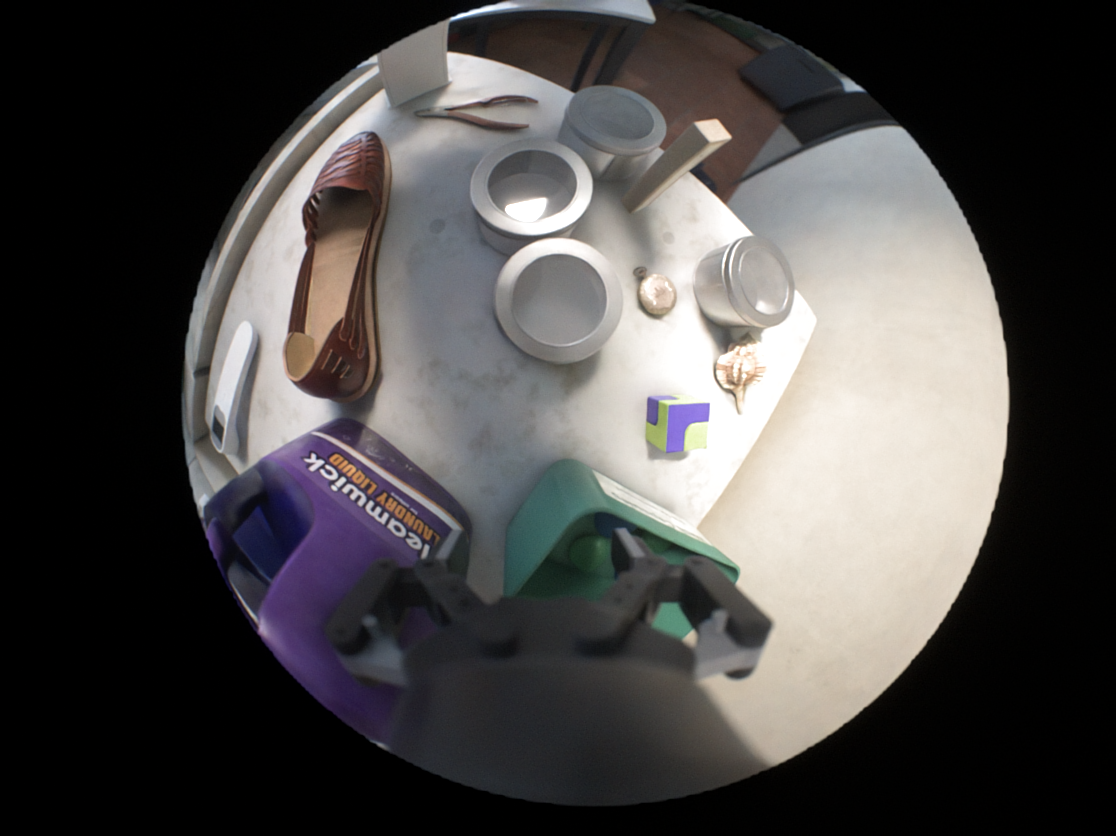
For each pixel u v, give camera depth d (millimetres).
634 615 80
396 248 195
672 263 257
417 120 168
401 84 122
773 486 313
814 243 460
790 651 170
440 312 216
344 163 129
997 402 71
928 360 188
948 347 162
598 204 232
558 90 196
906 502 161
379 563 91
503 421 243
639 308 257
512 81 181
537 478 259
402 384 217
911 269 232
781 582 231
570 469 230
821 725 66
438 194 195
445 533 185
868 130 348
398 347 211
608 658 63
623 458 276
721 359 272
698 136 123
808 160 632
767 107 1125
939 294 181
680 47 903
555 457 260
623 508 187
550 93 195
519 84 184
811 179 570
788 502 283
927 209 188
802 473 288
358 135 134
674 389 278
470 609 73
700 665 62
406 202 189
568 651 65
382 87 140
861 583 159
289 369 133
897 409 212
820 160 564
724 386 285
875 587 144
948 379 156
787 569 235
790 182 673
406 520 159
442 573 98
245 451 168
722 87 1032
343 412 204
